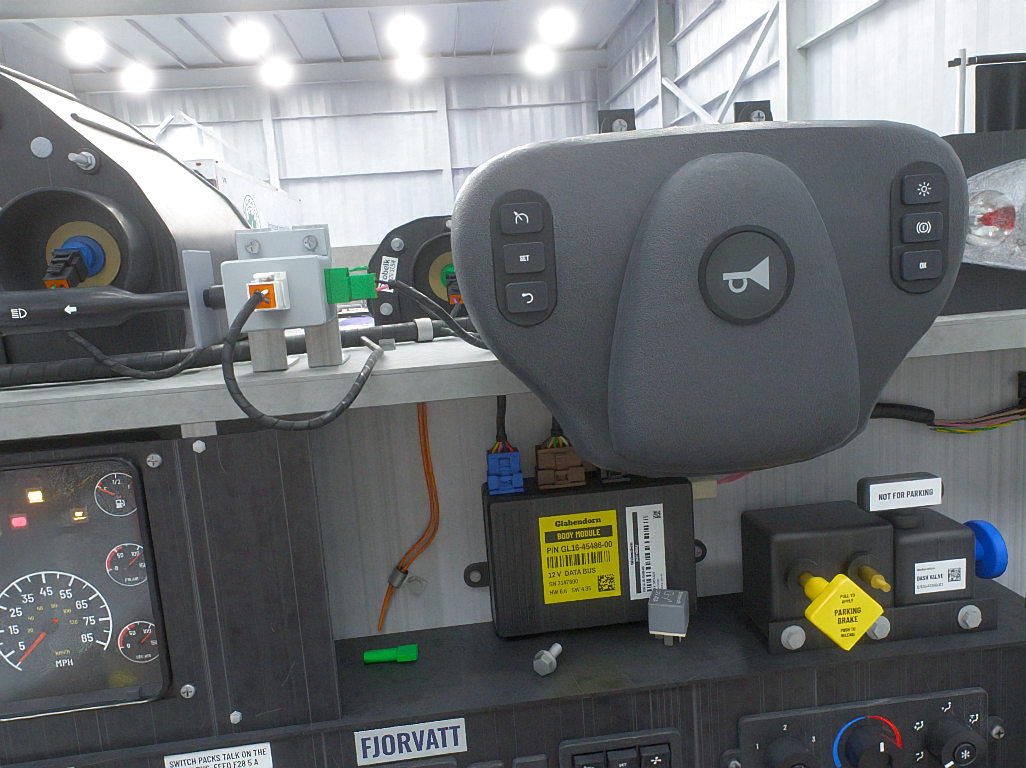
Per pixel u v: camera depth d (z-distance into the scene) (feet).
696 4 70.249
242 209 49.375
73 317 1.558
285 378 1.594
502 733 1.763
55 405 1.555
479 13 87.068
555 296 1.418
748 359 1.380
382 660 1.951
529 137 106.374
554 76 105.667
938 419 2.147
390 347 1.971
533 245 1.391
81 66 97.092
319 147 103.861
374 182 105.213
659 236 1.353
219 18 82.650
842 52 46.860
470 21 89.717
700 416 1.389
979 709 1.864
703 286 1.346
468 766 1.764
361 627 2.103
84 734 1.675
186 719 1.694
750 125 1.425
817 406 1.411
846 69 46.716
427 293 2.636
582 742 1.770
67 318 1.558
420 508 2.071
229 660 1.684
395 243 2.543
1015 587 2.293
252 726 1.712
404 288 1.645
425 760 1.749
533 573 1.975
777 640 1.855
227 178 46.417
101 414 1.567
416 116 104.422
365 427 2.023
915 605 1.885
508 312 1.413
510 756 1.774
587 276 1.423
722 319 1.364
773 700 1.823
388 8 74.340
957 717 1.856
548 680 1.822
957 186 1.471
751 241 1.347
